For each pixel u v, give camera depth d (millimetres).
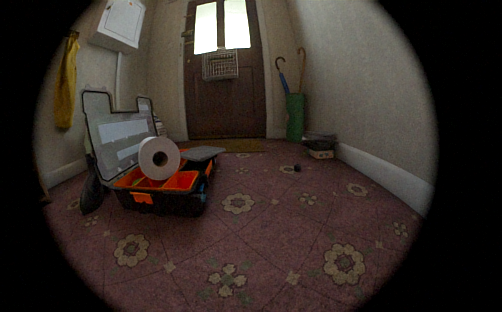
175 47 1106
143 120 517
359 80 370
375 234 129
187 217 288
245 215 302
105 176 350
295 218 267
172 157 329
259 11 888
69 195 232
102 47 491
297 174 497
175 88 1249
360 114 415
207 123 1327
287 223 256
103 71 606
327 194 332
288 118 1070
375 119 322
